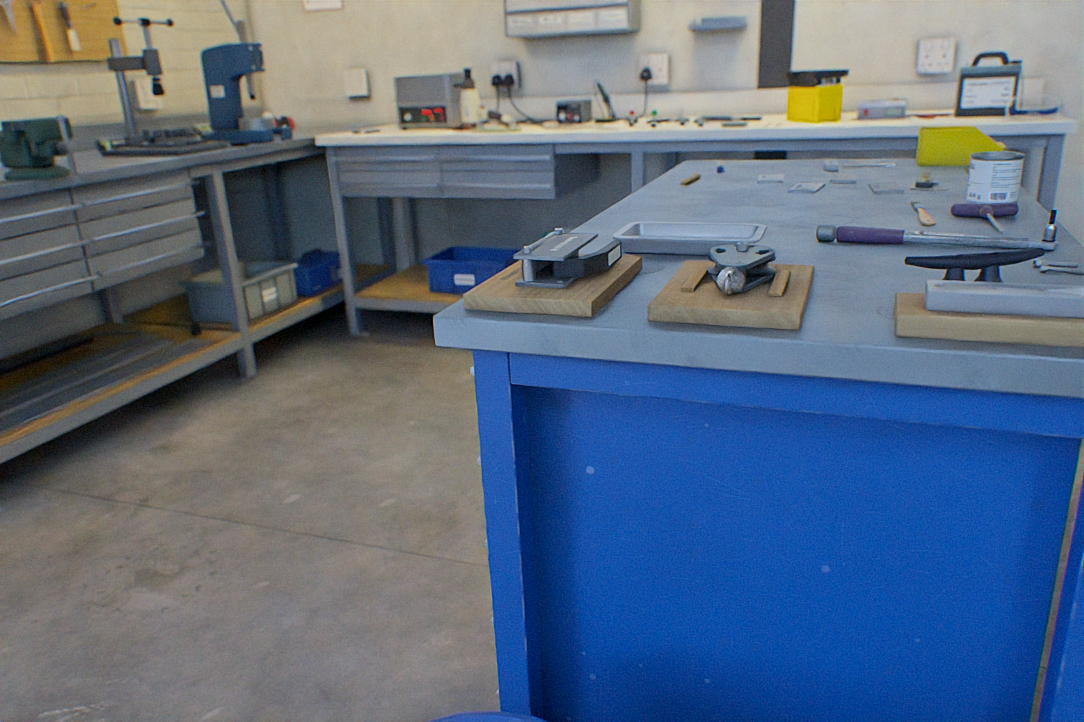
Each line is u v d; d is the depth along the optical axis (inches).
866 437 34.55
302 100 169.14
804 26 132.72
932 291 30.30
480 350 36.57
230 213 166.16
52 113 128.57
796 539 37.20
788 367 31.14
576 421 39.18
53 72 128.24
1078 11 119.91
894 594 36.42
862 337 30.67
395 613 74.07
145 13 143.40
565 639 43.79
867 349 29.91
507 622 41.23
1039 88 123.88
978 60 112.64
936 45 125.78
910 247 43.75
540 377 35.95
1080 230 128.73
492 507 39.20
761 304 32.79
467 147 132.43
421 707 63.09
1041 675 63.33
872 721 38.91
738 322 32.46
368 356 140.87
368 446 107.17
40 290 97.90
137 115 143.38
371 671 67.11
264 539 86.95
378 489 96.06
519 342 34.84
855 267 40.38
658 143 121.65
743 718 41.44
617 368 34.51
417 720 61.86
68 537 89.32
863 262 41.23
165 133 119.13
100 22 134.43
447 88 138.90
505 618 41.19
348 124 161.53
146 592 79.02
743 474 37.06
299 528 88.70
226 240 125.83
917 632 36.64
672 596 40.53
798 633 38.75
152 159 113.18
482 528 86.90
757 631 39.49
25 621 75.73
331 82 165.48
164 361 117.78
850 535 36.23
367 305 149.32
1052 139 104.47
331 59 163.82
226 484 99.09
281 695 65.05
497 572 40.40
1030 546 33.67
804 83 120.01
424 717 62.11
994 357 28.51
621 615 41.99
